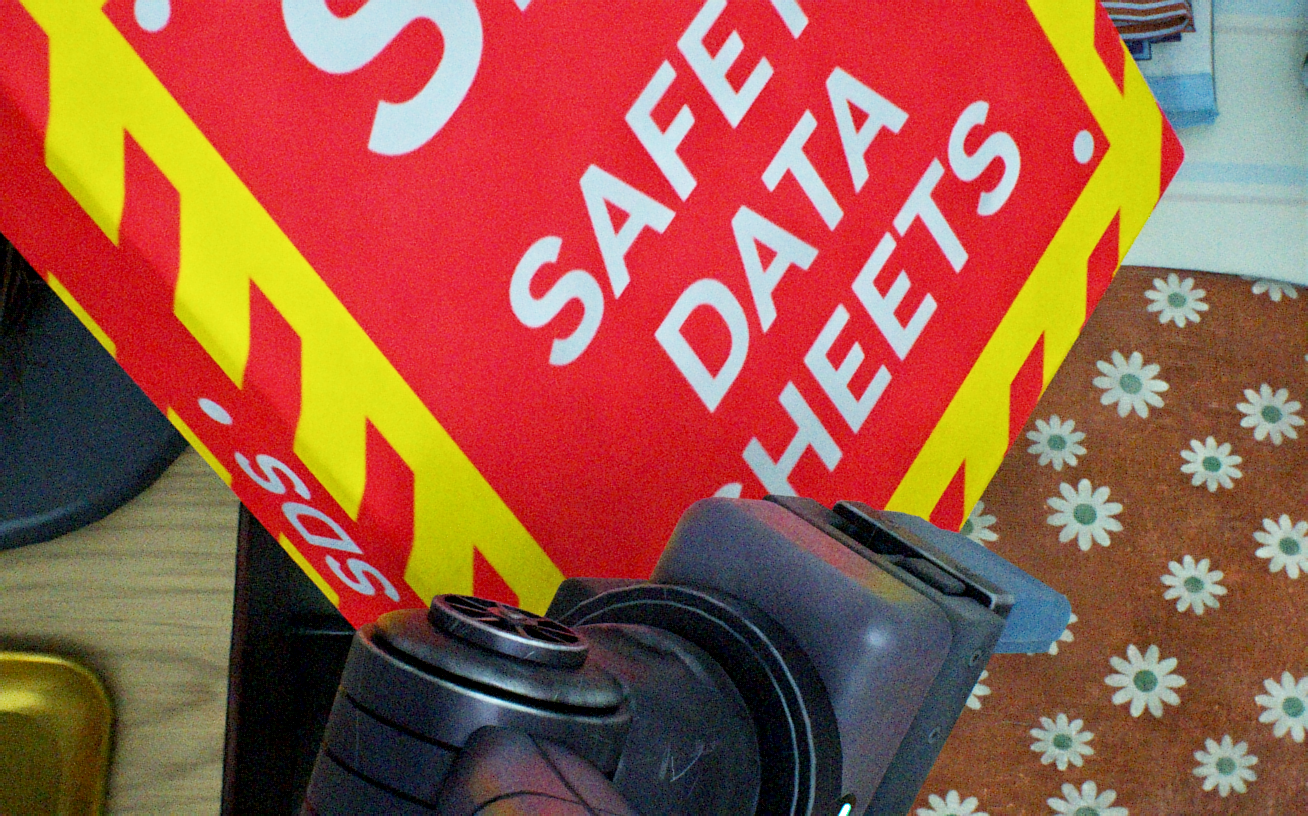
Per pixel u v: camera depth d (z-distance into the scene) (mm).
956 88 828
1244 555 892
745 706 602
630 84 746
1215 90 972
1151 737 863
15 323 955
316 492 711
